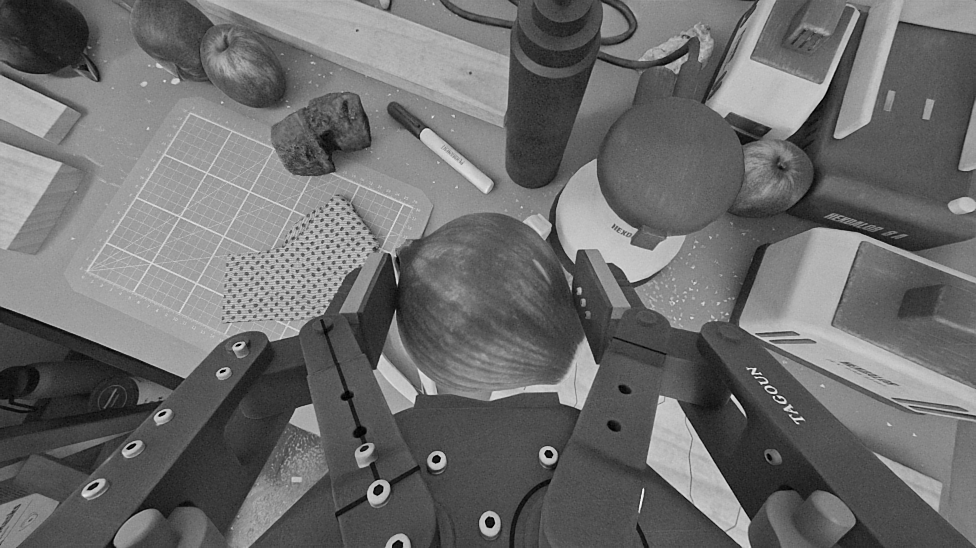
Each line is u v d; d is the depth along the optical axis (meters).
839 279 0.265
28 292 0.357
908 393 0.280
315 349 0.088
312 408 0.331
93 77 0.396
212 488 0.073
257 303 0.343
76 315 0.352
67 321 0.351
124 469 0.064
